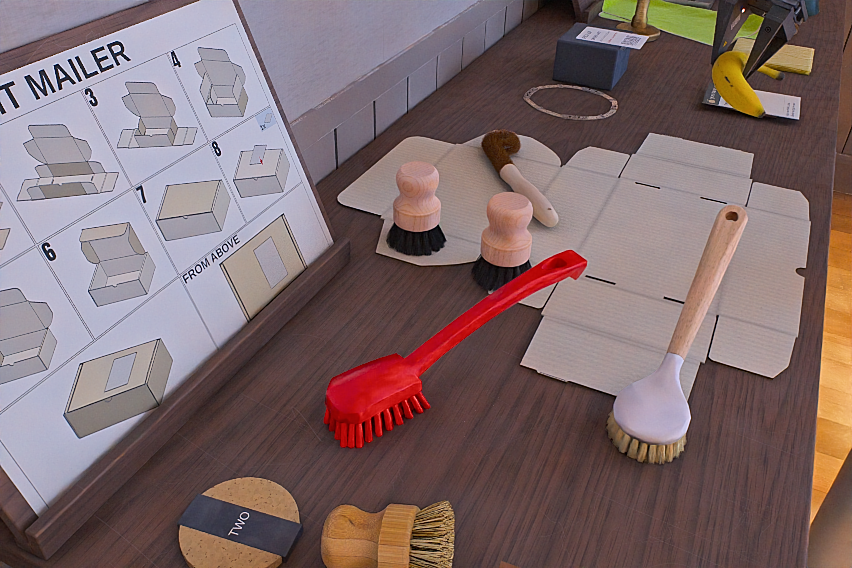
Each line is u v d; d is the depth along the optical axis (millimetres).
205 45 716
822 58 1499
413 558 522
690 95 1323
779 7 986
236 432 660
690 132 1196
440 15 1257
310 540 573
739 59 1050
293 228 808
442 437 661
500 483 622
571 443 659
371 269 867
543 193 1017
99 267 609
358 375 656
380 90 1120
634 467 639
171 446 645
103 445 603
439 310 808
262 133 775
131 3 658
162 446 645
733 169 1088
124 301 627
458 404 694
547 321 792
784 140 1180
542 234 932
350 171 1060
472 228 939
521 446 655
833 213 2721
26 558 557
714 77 1030
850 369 2035
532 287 694
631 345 764
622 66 1363
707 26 1644
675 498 614
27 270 558
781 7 984
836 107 1295
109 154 622
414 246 885
